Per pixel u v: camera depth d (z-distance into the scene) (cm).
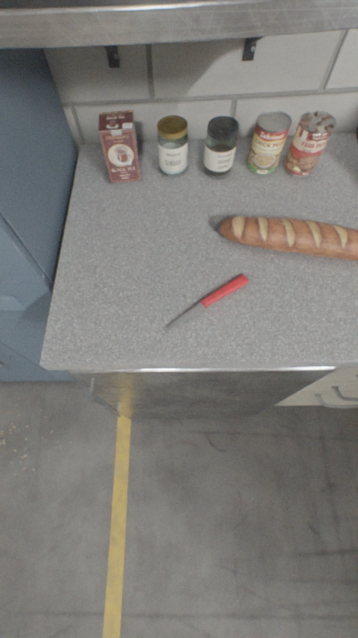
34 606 111.9
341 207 67.7
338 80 68.7
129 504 123.7
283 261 62.2
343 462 127.0
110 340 56.4
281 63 65.6
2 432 137.6
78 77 67.9
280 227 59.8
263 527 118.6
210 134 64.3
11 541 120.2
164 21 29.3
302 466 126.9
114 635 107.7
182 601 110.5
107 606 110.8
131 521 121.2
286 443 130.9
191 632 107.1
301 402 116.2
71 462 131.2
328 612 108.0
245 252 63.5
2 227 46.7
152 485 126.2
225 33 30.1
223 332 56.1
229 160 68.9
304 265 61.6
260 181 72.1
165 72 67.0
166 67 66.2
